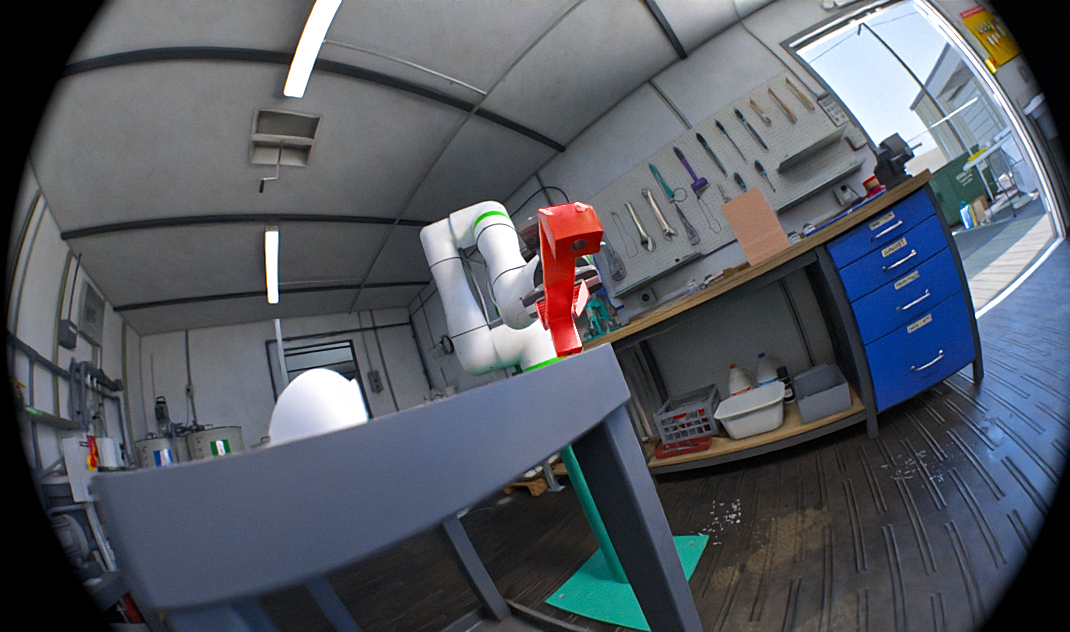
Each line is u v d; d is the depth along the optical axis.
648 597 0.260
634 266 1.971
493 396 0.197
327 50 0.796
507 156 2.132
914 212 0.527
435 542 1.487
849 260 0.757
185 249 1.147
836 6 0.642
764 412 1.075
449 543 0.605
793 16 0.907
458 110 1.537
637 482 0.286
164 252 0.996
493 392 0.198
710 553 0.721
